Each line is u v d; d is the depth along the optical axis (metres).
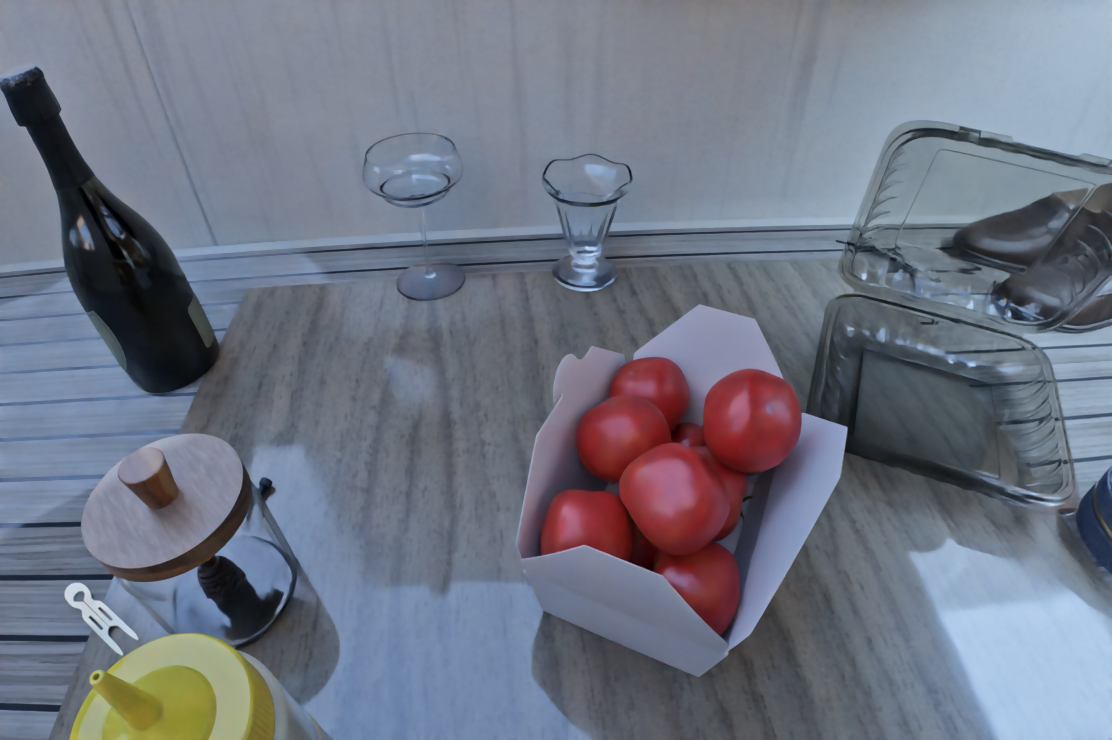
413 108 0.709
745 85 0.713
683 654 0.370
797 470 0.390
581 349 0.629
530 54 0.677
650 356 0.485
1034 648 0.394
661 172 0.785
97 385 0.605
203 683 0.191
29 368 0.627
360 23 0.641
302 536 0.473
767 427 0.354
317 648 0.408
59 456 0.536
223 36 0.636
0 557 0.458
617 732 0.369
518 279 0.721
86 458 0.534
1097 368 0.603
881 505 0.485
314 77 0.676
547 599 0.404
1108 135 0.769
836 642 0.406
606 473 0.399
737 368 0.457
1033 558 0.444
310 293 0.708
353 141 0.731
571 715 0.377
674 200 0.814
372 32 0.648
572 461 0.426
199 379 0.609
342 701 0.383
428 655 0.406
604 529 0.354
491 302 0.689
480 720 0.375
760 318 0.663
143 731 0.172
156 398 0.590
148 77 0.656
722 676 0.392
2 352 0.648
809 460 0.378
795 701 0.379
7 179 0.717
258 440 0.545
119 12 0.606
